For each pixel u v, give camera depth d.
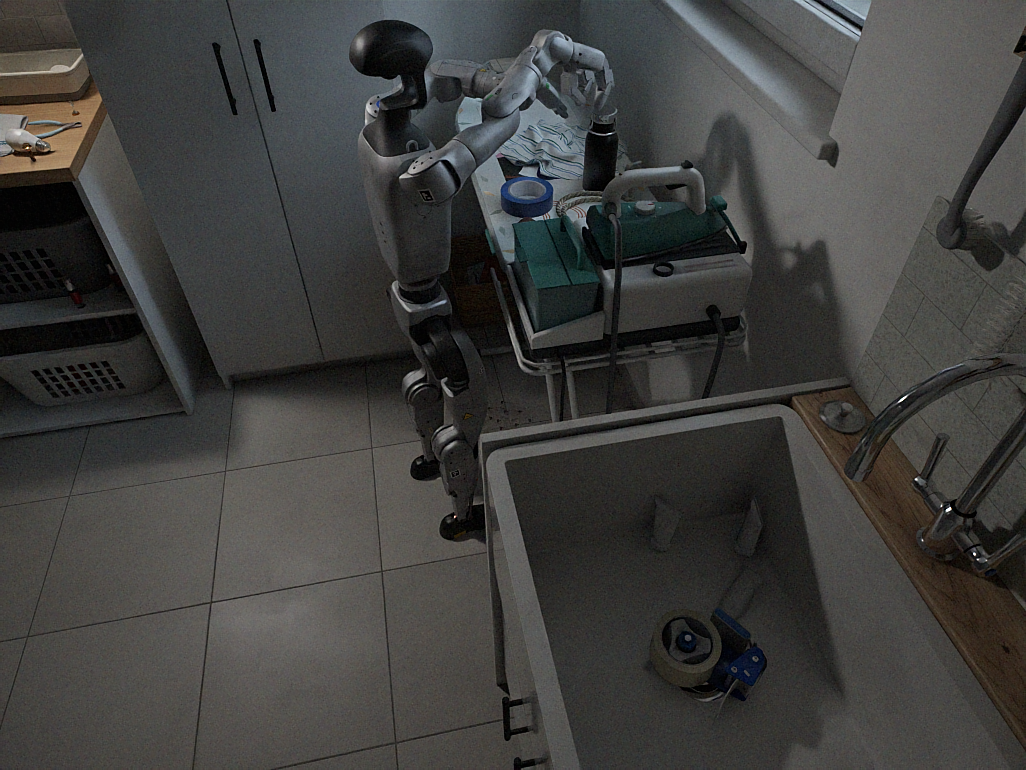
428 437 2.058
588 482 1.156
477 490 2.137
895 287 1.027
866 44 1.029
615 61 2.071
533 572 1.232
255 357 2.355
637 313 1.245
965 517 0.922
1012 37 0.798
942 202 0.917
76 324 2.512
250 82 1.762
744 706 1.069
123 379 2.330
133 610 1.874
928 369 0.986
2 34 2.060
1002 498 0.893
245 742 1.638
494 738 1.637
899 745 0.955
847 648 1.044
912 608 0.900
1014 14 0.792
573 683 1.096
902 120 0.981
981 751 0.808
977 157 0.795
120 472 2.202
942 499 0.928
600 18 2.145
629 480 1.175
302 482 2.166
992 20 0.820
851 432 1.091
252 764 1.605
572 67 1.407
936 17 0.898
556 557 1.253
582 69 1.448
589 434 1.111
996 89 0.828
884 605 0.943
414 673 1.746
